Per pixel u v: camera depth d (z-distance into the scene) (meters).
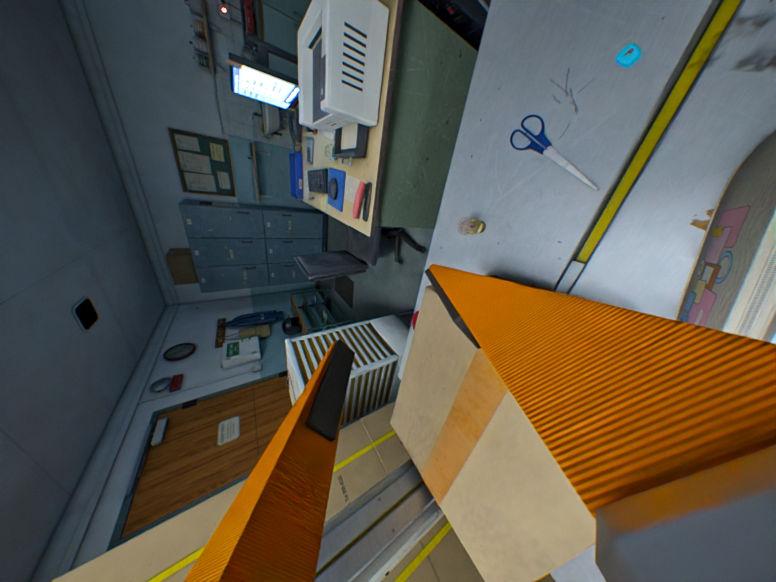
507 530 0.255
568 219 0.325
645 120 0.254
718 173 0.219
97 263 1.819
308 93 0.803
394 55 0.624
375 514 0.357
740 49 0.203
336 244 3.249
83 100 1.924
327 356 0.070
